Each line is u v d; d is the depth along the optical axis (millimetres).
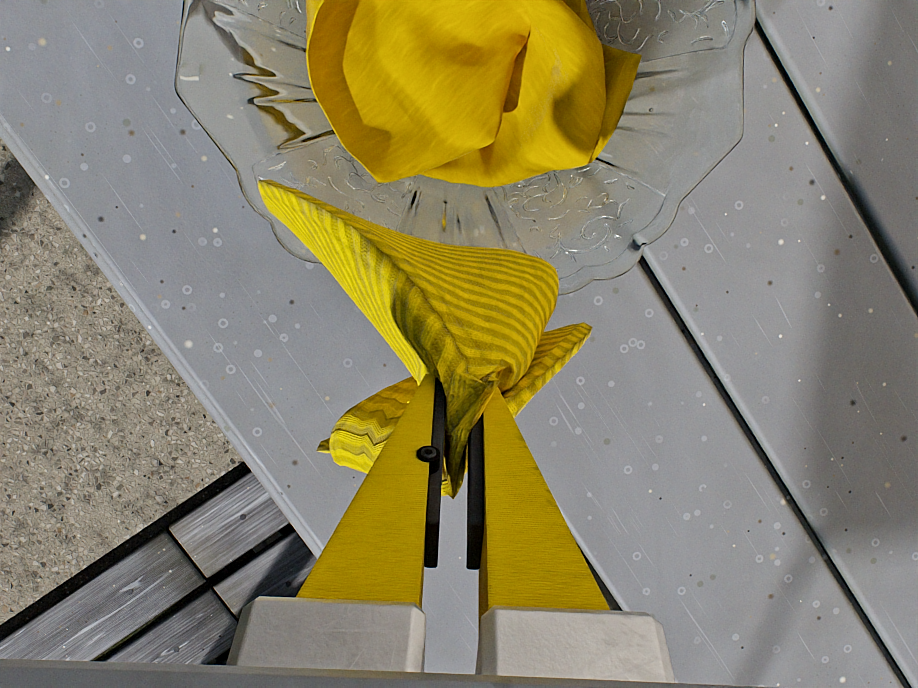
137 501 985
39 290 944
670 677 78
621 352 378
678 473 388
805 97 374
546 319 166
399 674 61
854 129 377
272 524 999
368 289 146
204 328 356
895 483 400
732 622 400
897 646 411
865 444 396
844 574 405
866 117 377
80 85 339
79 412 965
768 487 394
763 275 380
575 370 376
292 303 359
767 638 403
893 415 396
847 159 378
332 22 331
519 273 162
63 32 336
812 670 408
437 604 383
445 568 381
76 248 943
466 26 331
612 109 325
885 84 376
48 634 986
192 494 991
